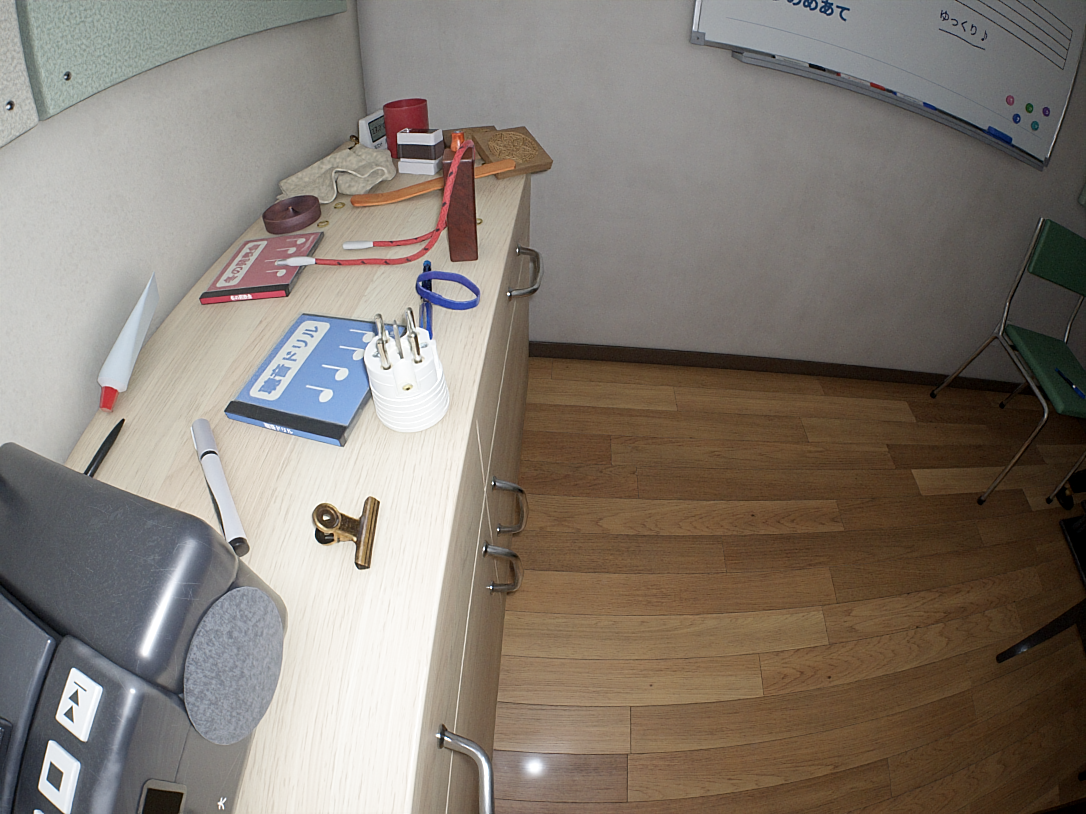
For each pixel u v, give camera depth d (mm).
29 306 264
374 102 976
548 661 899
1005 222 1020
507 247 566
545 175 1114
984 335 1338
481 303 484
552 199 1160
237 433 355
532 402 1398
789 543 1093
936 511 1140
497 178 716
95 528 155
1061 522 1042
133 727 107
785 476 1237
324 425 354
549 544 1091
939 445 1320
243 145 572
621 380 1474
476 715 504
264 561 281
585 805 689
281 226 585
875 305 1309
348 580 279
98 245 345
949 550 1046
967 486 1198
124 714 106
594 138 1040
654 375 1495
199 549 166
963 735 679
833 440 1330
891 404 1448
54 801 65
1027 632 826
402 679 239
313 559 287
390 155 738
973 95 781
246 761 176
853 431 1357
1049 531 1045
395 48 883
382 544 300
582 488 1202
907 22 705
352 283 507
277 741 201
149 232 422
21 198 230
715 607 984
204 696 150
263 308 474
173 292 482
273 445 349
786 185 1078
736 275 1285
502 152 724
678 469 1250
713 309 1374
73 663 111
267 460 339
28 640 108
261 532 296
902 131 915
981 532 1076
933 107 810
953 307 1274
